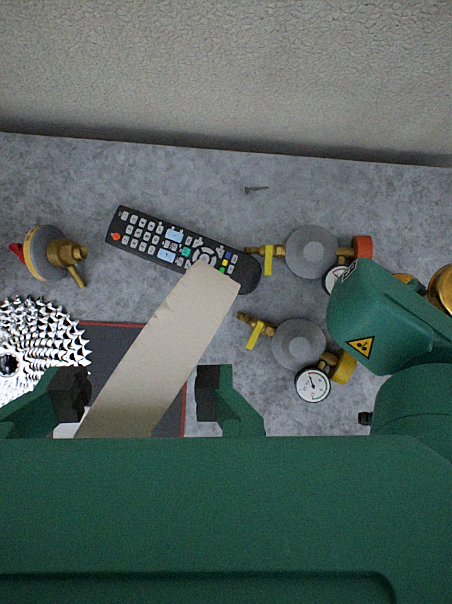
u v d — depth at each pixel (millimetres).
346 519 93
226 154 475
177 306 150
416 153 508
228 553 87
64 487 101
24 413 140
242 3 274
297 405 478
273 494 99
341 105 401
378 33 296
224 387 147
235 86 377
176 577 85
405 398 231
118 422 141
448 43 302
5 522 93
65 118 464
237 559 86
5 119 476
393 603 80
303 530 91
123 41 321
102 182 466
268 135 479
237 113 429
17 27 311
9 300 455
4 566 85
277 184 479
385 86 363
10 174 460
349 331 291
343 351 451
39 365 434
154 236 446
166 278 470
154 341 142
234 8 279
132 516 94
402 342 278
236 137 490
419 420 211
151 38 315
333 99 390
